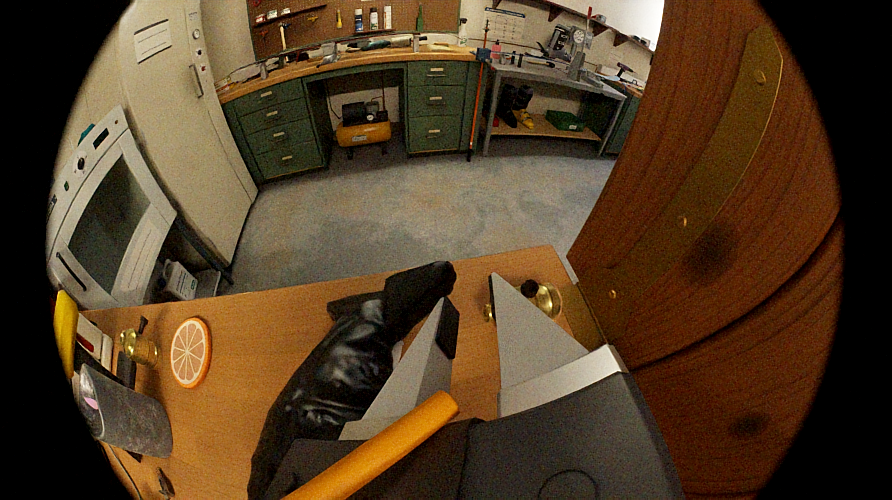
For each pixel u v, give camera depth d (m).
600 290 0.195
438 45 1.431
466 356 0.188
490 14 1.455
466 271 0.236
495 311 0.084
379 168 1.873
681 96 0.073
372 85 1.821
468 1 1.338
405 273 0.176
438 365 0.084
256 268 1.255
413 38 1.221
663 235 0.117
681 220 0.099
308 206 1.587
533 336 0.062
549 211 1.692
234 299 0.195
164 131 0.530
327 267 1.306
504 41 1.688
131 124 0.301
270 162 1.549
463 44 1.539
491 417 0.158
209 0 0.517
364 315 0.165
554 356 0.052
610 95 1.692
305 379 0.116
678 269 0.108
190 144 0.758
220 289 1.134
